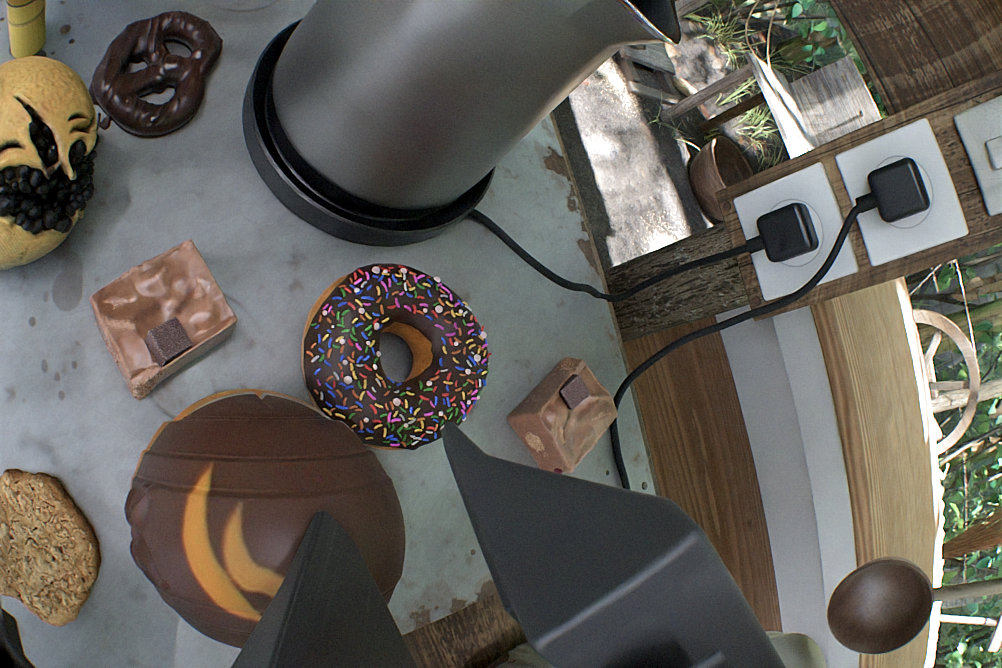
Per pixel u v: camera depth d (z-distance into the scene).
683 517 0.051
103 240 0.230
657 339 0.839
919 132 0.266
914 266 0.294
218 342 0.256
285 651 0.071
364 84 0.230
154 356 0.217
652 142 2.099
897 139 0.281
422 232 0.328
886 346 0.673
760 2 2.484
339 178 0.282
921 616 0.203
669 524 0.051
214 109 0.283
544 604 0.051
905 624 0.215
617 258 1.758
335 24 0.222
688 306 0.485
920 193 0.259
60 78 0.153
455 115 0.238
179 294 0.233
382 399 0.263
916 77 0.282
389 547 0.150
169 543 0.128
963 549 1.023
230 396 0.179
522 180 0.423
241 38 0.302
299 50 0.248
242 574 0.120
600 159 1.846
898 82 0.296
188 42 0.270
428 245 0.356
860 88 1.747
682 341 0.403
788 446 0.885
